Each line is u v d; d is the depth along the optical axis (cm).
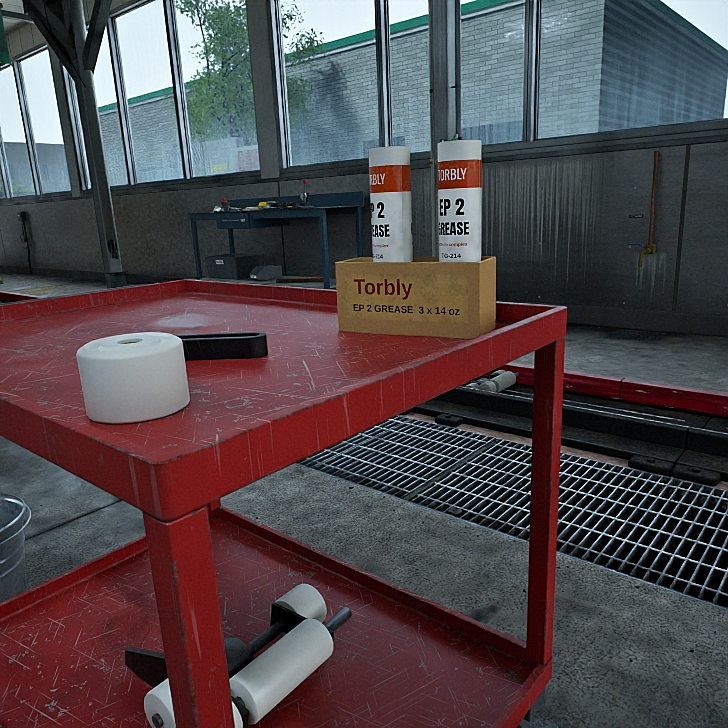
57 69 838.1
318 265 602.7
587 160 415.1
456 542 166.9
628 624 132.1
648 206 397.1
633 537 169.5
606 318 426.3
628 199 404.0
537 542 86.6
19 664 100.5
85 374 50.4
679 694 113.2
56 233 956.3
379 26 496.4
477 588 146.8
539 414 81.8
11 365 73.4
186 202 719.0
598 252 424.4
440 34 349.9
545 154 432.4
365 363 66.5
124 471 38.1
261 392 57.8
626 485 200.7
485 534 170.2
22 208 1016.1
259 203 587.6
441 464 216.9
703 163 371.7
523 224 455.2
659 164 387.3
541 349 79.4
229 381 62.0
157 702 81.7
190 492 37.3
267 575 121.6
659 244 398.0
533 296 463.2
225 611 111.3
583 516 180.8
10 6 794.9
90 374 50.0
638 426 220.9
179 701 41.3
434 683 92.4
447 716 86.4
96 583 121.7
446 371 58.1
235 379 62.6
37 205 977.0
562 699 113.3
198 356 71.3
